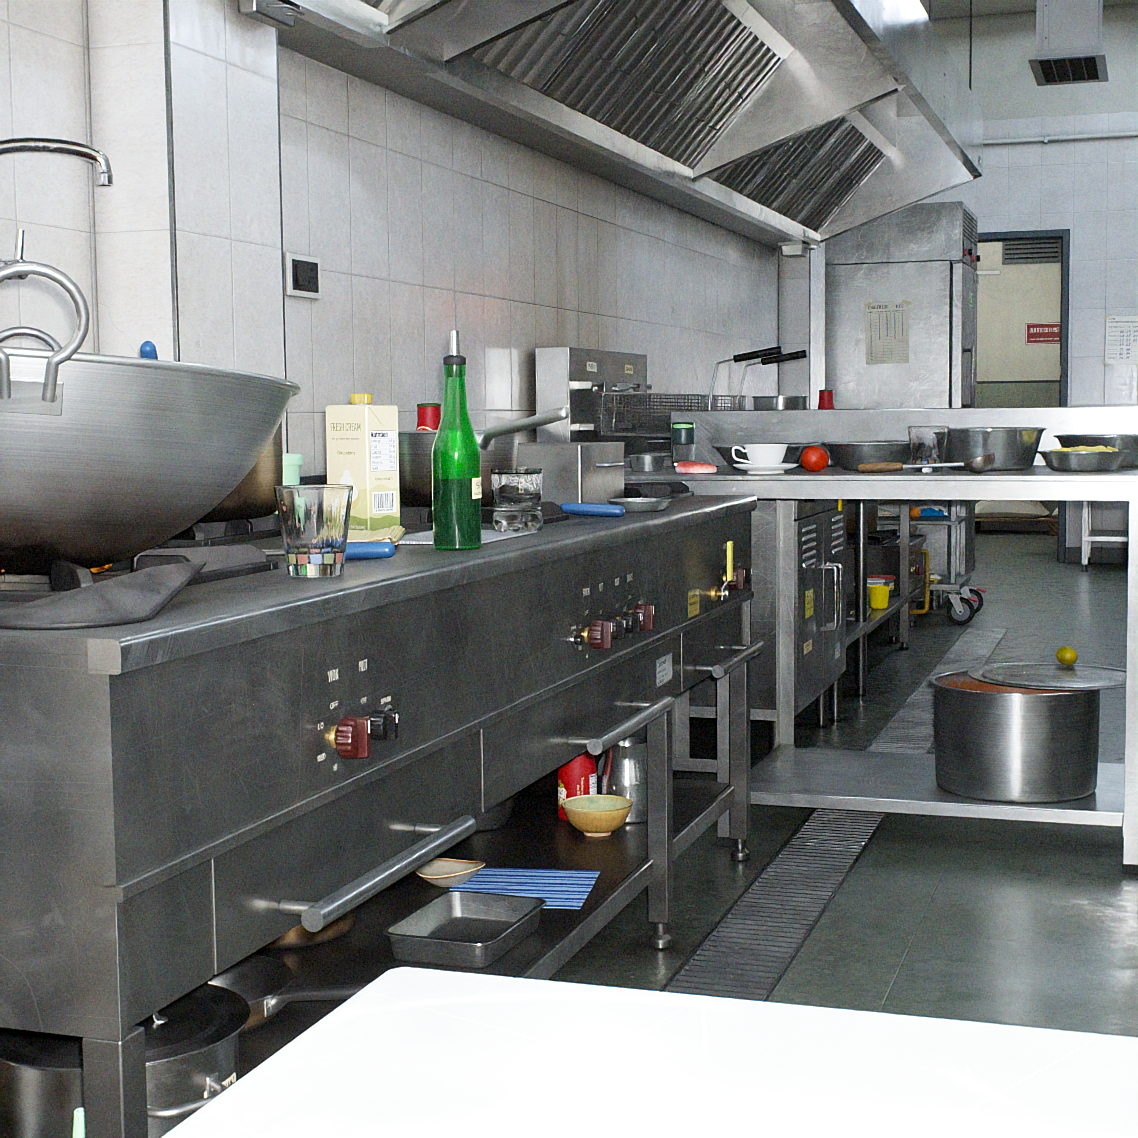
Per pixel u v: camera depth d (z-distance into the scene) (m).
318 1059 0.240
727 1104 0.223
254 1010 2.337
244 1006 1.984
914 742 5.269
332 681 1.892
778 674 4.644
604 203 5.595
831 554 5.241
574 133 4.655
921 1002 2.955
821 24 5.659
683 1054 0.240
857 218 8.004
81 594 1.642
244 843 1.734
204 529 2.704
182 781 1.602
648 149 5.324
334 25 3.328
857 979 3.077
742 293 7.479
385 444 2.683
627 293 5.855
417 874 3.160
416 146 4.172
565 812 3.433
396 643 2.051
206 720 1.641
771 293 8.041
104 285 2.917
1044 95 10.992
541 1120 0.218
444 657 2.191
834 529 5.309
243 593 1.849
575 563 2.682
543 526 2.872
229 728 1.682
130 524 1.881
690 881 3.728
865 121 7.124
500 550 2.385
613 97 4.835
